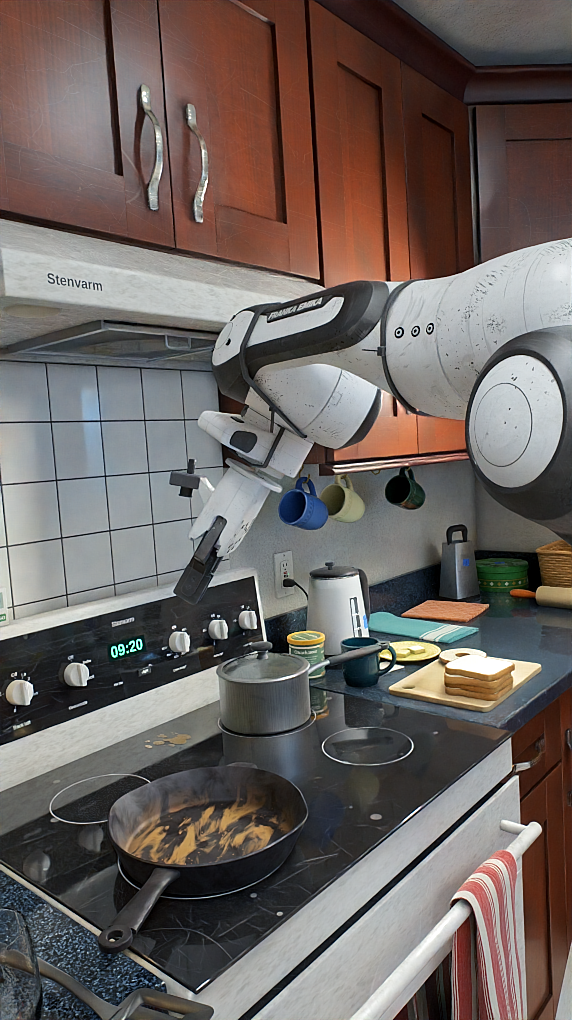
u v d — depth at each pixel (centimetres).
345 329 55.5
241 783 107.0
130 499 147.8
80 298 85.5
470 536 264.3
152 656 139.5
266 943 78.6
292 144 136.2
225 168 124.4
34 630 122.1
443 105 179.7
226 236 123.4
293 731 132.5
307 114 139.5
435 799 106.6
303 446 82.6
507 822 120.3
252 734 132.0
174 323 111.6
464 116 188.2
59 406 135.2
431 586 239.3
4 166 93.1
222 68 123.6
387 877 96.9
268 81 132.5
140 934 78.8
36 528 131.9
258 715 131.1
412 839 101.7
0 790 115.7
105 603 133.6
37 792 114.4
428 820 105.1
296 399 71.0
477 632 191.9
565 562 216.4
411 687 150.9
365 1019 81.1
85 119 103.3
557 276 42.6
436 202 179.6
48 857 95.4
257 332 66.8
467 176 189.8
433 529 243.7
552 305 42.6
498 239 193.1
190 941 77.2
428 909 103.0
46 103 98.6
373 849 93.2
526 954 149.4
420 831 103.4
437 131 179.6
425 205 173.6
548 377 34.8
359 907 92.0
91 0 103.8
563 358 34.5
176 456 156.9
